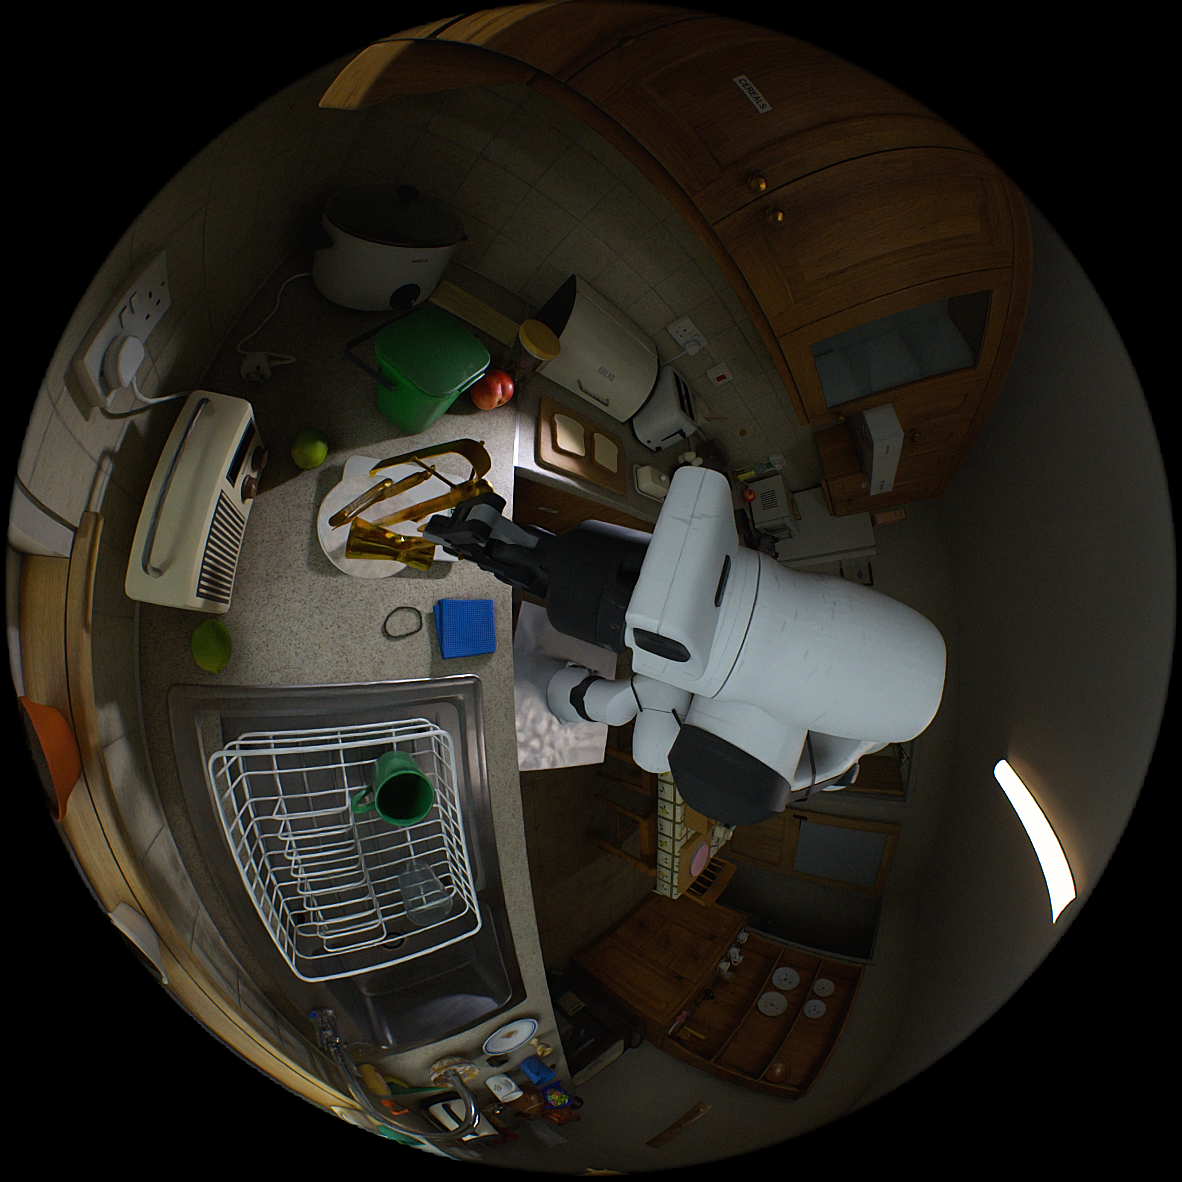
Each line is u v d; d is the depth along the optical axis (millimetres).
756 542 1905
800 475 1842
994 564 956
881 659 99
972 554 1239
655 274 635
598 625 152
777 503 1765
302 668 329
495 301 632
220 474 188
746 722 176
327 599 366
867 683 101
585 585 149
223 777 213
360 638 394
